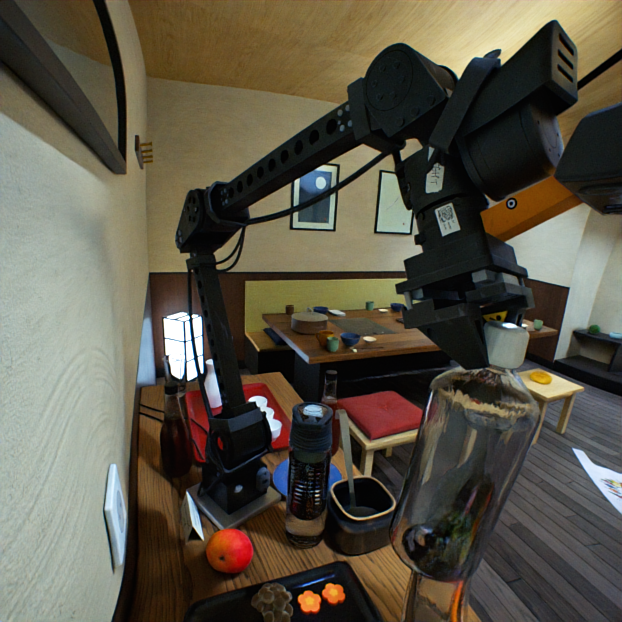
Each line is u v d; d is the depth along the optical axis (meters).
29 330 0.201
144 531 0.601
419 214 0.273
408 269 0.263
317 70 2.360
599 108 2.978
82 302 0.363
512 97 0.208
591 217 3.337
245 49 2.067
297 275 3.409
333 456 0.858
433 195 0.261
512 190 0.239
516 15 1.804
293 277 3.399
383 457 2.231
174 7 1.766
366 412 1.872
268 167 0.439
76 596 0.275
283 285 3.337
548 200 0.212
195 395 1.103
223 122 2.806
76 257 0.339
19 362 0.183
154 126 2.624
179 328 2.788
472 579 1.394
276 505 0.697
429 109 0.248
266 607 0.442
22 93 0.235
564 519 1.736
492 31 1.860
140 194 1.813
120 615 0.437
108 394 0.496
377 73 0.276
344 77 2.461
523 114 0.204
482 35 1.873
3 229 0.177
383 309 3.007
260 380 1.247
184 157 2.776
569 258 3.496
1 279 0.170
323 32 1.842
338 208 3.378
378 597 0.506
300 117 3.017
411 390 3.179
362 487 0.690
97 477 0.352
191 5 1.732
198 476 0.765
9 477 0.170
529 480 1.998
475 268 0.218
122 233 0.830
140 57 1.876
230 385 0.629
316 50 2.048
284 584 0.513
